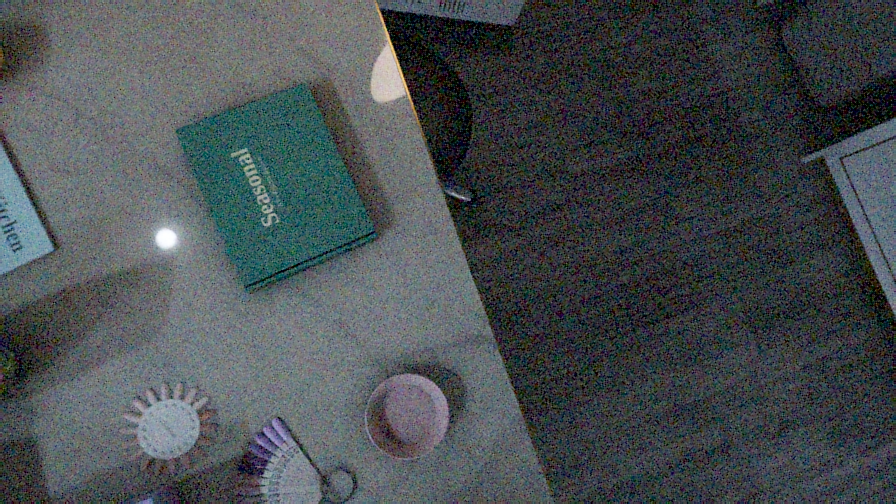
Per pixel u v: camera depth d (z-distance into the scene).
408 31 1.542
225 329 0.651
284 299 0.667
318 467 0.642
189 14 0.708
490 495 0.666
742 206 1.673
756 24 1.793
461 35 1.550
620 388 1.518
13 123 0.653
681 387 1.546
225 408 0.637
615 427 1.498
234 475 0.626
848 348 1.648
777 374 1.598
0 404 0.602
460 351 0.690
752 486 1.530
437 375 0.681
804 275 1.666
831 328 1.650
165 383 0.630
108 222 0.651
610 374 1.521
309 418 0.649
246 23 0.718
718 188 1.670
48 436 0.604
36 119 0.657
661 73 1.707
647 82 1.694
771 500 1.532
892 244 1.514
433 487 0.658
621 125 1.655
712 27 1.765
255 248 0.650
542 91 1.633
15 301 0.621
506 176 1.571
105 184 0.657
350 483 0.644
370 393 0.665
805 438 1.578
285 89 0.711
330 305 0.675
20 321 0.619
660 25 1.736
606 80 1.673
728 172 1.685
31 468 0.596
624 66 1.691
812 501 1.550
